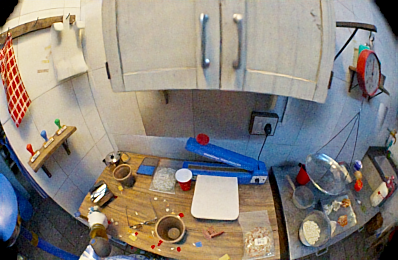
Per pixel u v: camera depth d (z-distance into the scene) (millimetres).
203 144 569
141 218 525
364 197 356
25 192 786
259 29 204
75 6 292
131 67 291
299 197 566
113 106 706
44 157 290
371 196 302
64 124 487
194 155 829
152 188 673
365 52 114
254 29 207
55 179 407
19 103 185
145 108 686
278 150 715
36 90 280
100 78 606
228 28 212
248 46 231
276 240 398
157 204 594
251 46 230
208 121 678
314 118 557
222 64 259
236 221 510
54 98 401
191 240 449
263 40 217
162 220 452
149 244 423
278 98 547
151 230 479
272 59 236
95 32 446
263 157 762
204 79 284
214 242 438
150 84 307
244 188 656
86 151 658
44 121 355
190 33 233
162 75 290
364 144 534
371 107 368
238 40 195
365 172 526
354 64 306
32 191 987
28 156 256
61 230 755
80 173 596
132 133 804
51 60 320
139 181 708
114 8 191
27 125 254
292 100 536
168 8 201
